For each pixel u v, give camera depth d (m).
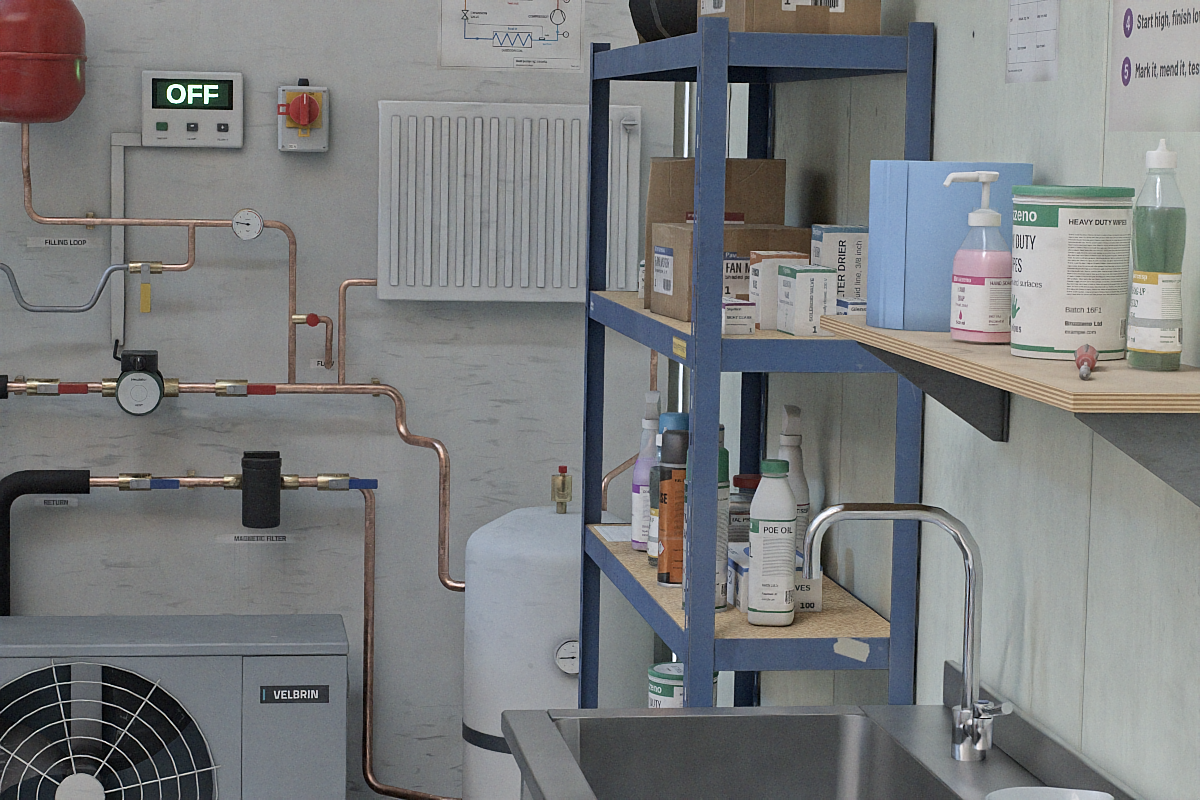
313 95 5.298
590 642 4.765
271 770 5.068
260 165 5.367
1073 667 3.039
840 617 3.855
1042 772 3.083
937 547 3.614
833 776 3.447
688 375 5.529
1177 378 2.511
